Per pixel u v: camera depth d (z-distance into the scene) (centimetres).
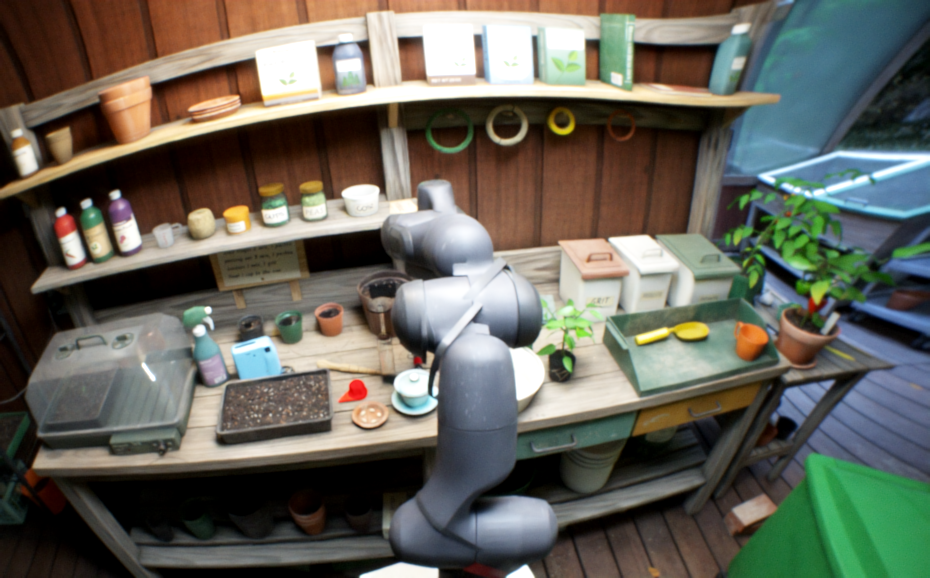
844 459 180.2
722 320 140.9
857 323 254.4
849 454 181.9
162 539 169.7
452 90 111.5
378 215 135.4
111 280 160.7
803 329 130.4
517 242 164.2
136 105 108.8
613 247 150.3
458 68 113.2
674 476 167.0
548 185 151.9
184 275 162.6
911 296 237.3
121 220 129.8
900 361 225.2
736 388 125.6
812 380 136.8
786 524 107.8
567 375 128.2
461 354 62.6
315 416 125.1
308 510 172.8
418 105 131.8
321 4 113.9
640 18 116.2
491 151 144.4
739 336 124.7
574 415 122.1
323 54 123.5
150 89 111.7
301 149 140.7
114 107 105.9
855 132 880.8
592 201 155.7
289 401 130.6
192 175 142.0
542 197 154.6
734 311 139.0
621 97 111.7
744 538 159.9
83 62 114.8
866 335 244.5
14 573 181.6
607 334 137.0
